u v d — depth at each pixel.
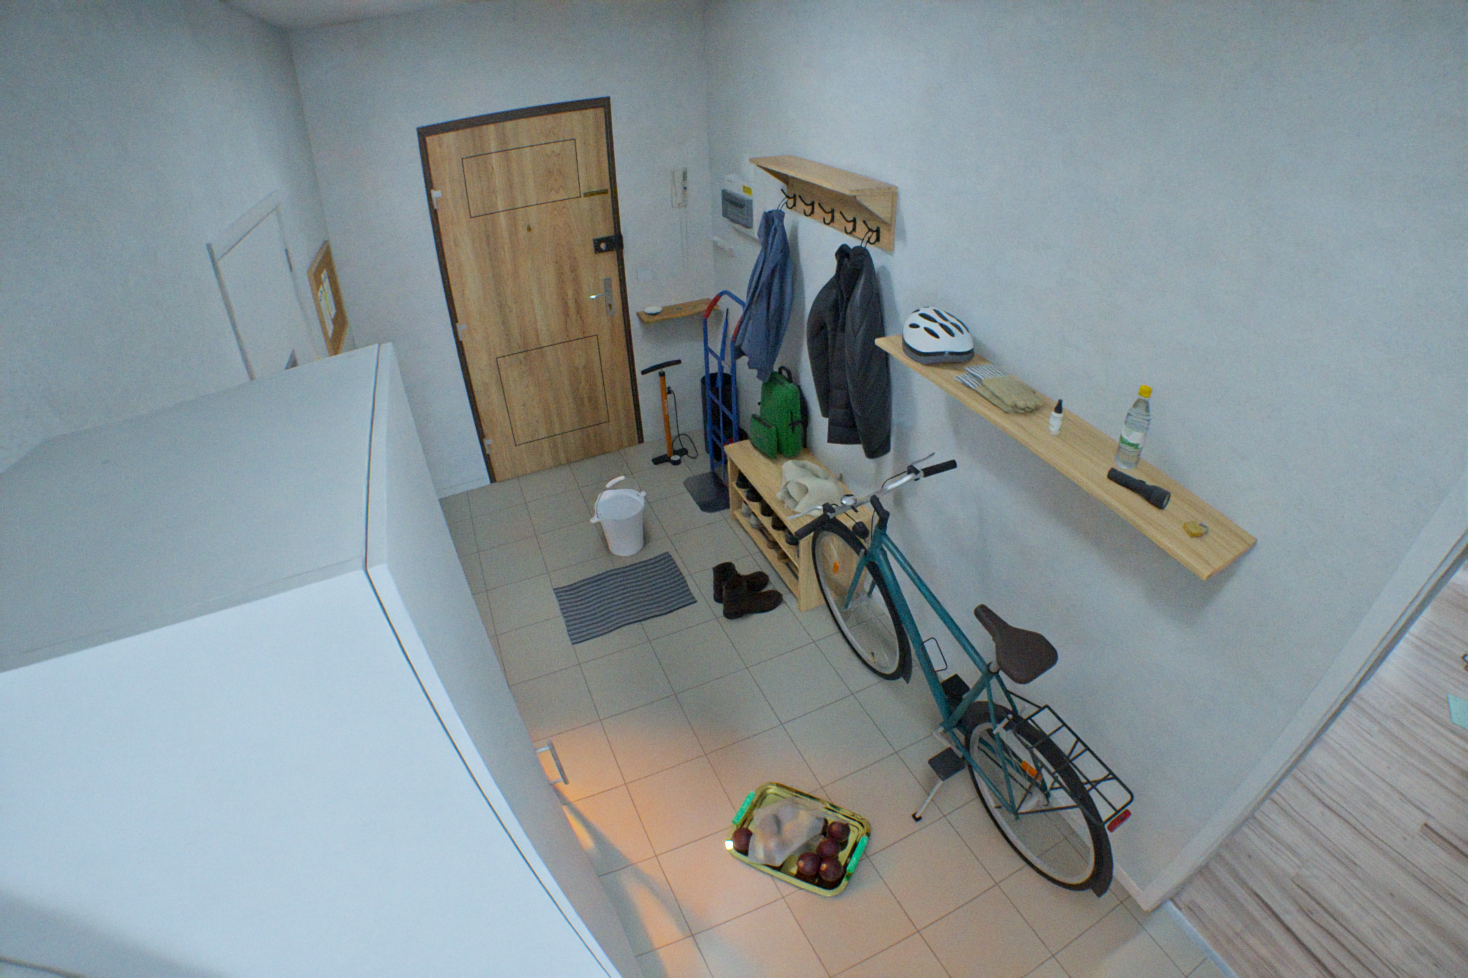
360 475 0.583
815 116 2.587
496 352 3.668
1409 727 2.326
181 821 0.498
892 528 2.936
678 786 2.429
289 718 0.504
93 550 0.483
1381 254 0.950
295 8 1.862
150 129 1.079
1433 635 2.741
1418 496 0.985
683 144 3.556
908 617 2.333
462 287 3.396
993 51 1.665
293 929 0.643
